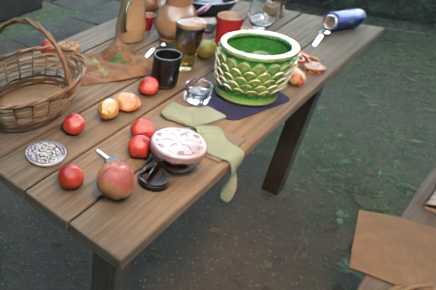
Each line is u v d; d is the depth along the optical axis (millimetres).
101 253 819
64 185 920
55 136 1108
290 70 1117
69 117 1090
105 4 4234
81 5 4239
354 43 1495
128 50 1469
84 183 954
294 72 1269
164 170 951
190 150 926
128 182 866
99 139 1090
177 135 973
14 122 1079
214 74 1233
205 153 928
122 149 1053
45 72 1324
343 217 1858
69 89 1096
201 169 981
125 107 1179
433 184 1363
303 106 1727
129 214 873
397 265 1120
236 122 1131
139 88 1254
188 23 1289
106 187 872
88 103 1239
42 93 1279
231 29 1431
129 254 798
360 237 1201
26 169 1001
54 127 1152
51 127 1146
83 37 1641
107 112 1131
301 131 1775
